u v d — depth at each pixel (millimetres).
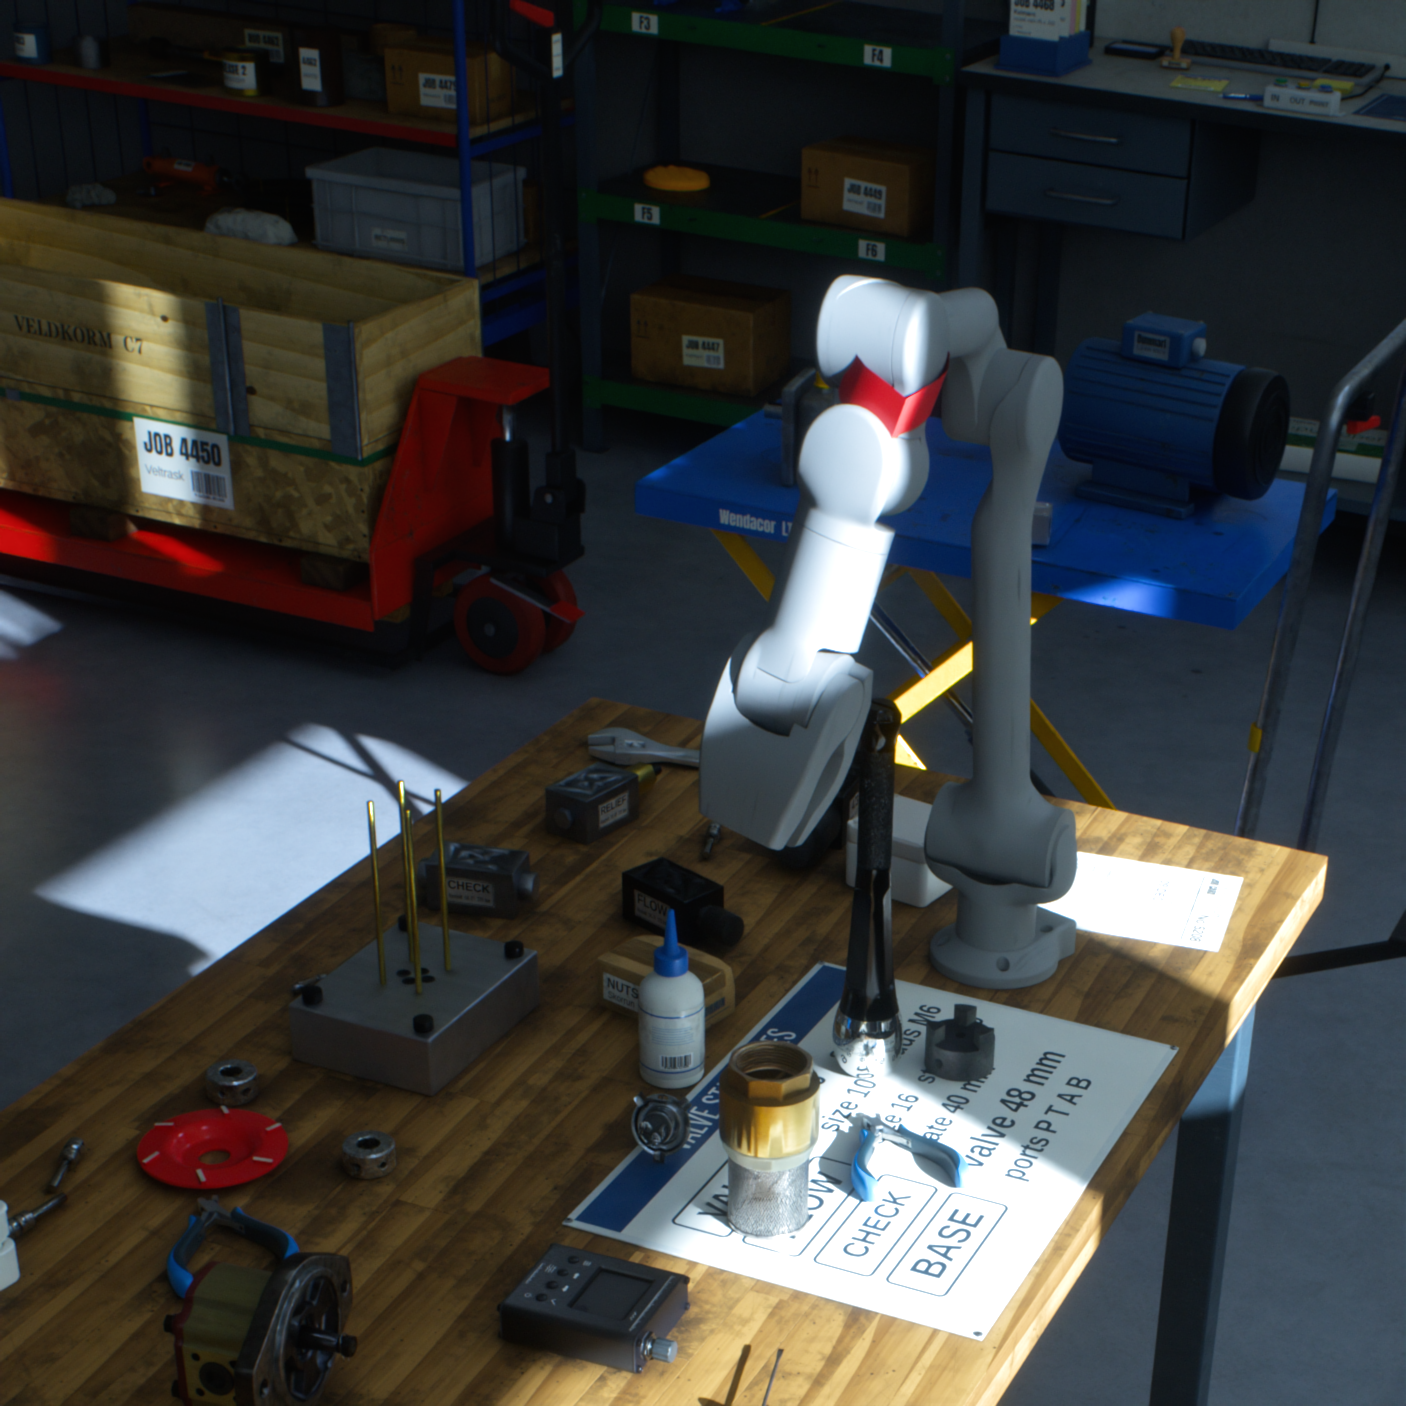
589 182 5784
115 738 4571
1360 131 5011
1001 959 2123
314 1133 1868
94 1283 1699
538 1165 1853
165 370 4715
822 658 1715
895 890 2235
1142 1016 2097
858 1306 1734
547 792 2287
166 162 6376
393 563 4740
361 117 5745
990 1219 1829
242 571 4813
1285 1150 3674
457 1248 1760
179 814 4335
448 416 4693
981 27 5658
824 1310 1728
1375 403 5856
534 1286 1679
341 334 4552
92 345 4745
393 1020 1917
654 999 1915
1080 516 3461
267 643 4982
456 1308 1702
